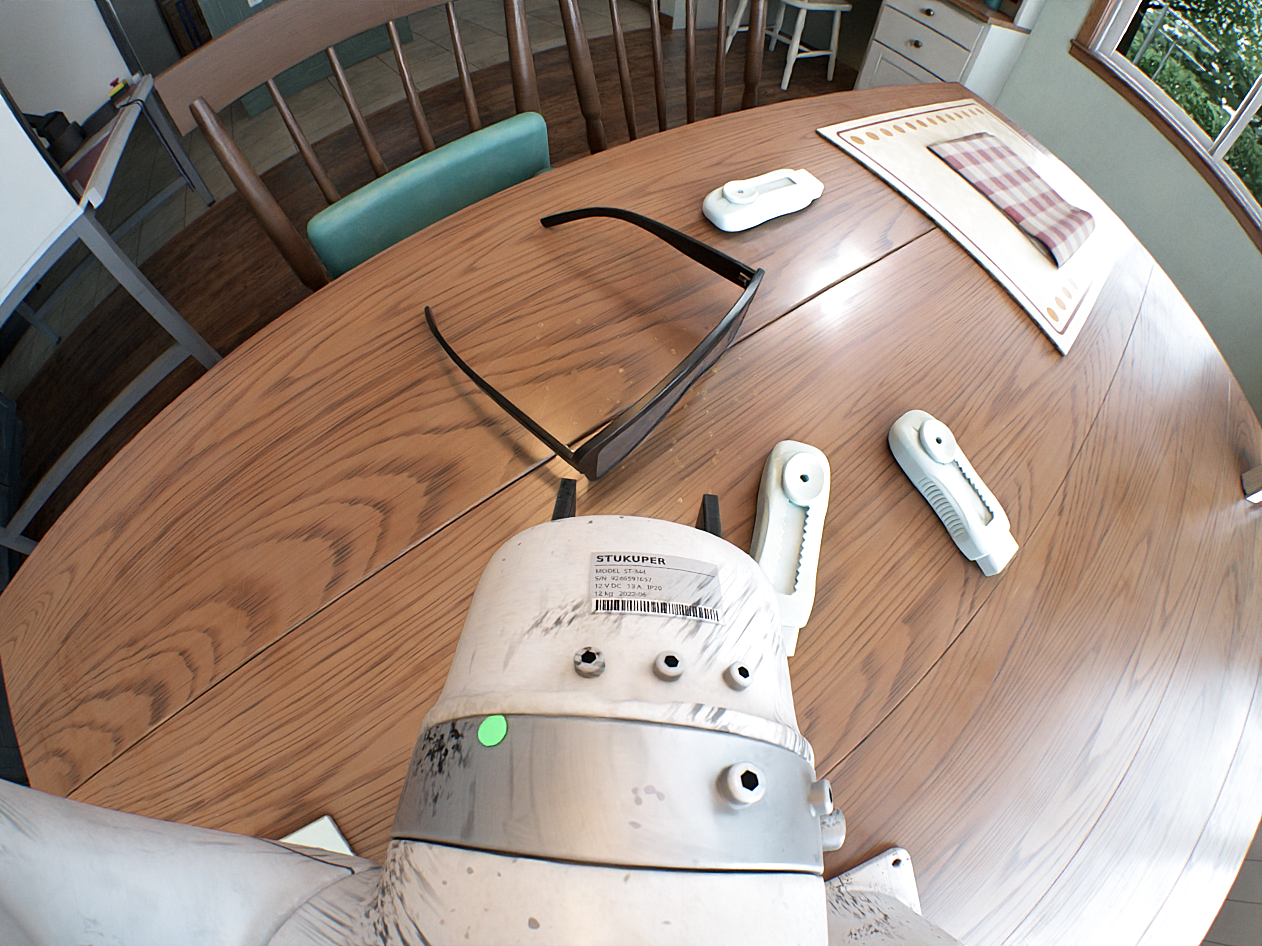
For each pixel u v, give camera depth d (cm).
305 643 20.3
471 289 28.2
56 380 113.8
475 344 26.7
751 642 9.2
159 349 117.4
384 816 17.5
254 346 26.7
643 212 31.0
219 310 122.5
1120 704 18.9
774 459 22.5
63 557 20.3
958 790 18.1
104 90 71.3
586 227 30.3
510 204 31.2
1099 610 21.4
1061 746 18.4
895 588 22.2
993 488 24.3
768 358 26.8
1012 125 45.4
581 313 27.6
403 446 24.3
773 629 10.1
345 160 150.2
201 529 22.0
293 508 22.8
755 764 6.0
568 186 32.0
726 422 25.2
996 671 20.4
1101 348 29.6
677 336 27.1
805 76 184.4
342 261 45.8
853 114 39.2
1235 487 25.2
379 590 21.6
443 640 20.9
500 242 29.7
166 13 190.7
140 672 18.4
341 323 27.2
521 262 29.0
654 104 162.6
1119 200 119.9
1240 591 21.0
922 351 27.6
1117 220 39.8
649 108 161.1
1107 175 118.5
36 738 14.5
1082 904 13.5
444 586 21.8
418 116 47.9
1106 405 27.3
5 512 79.6
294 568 21.7
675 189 32.1
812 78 184.1
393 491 23.4
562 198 31.4
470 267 28.9
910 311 28.8
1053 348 28.9
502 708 6.4
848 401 26.0
